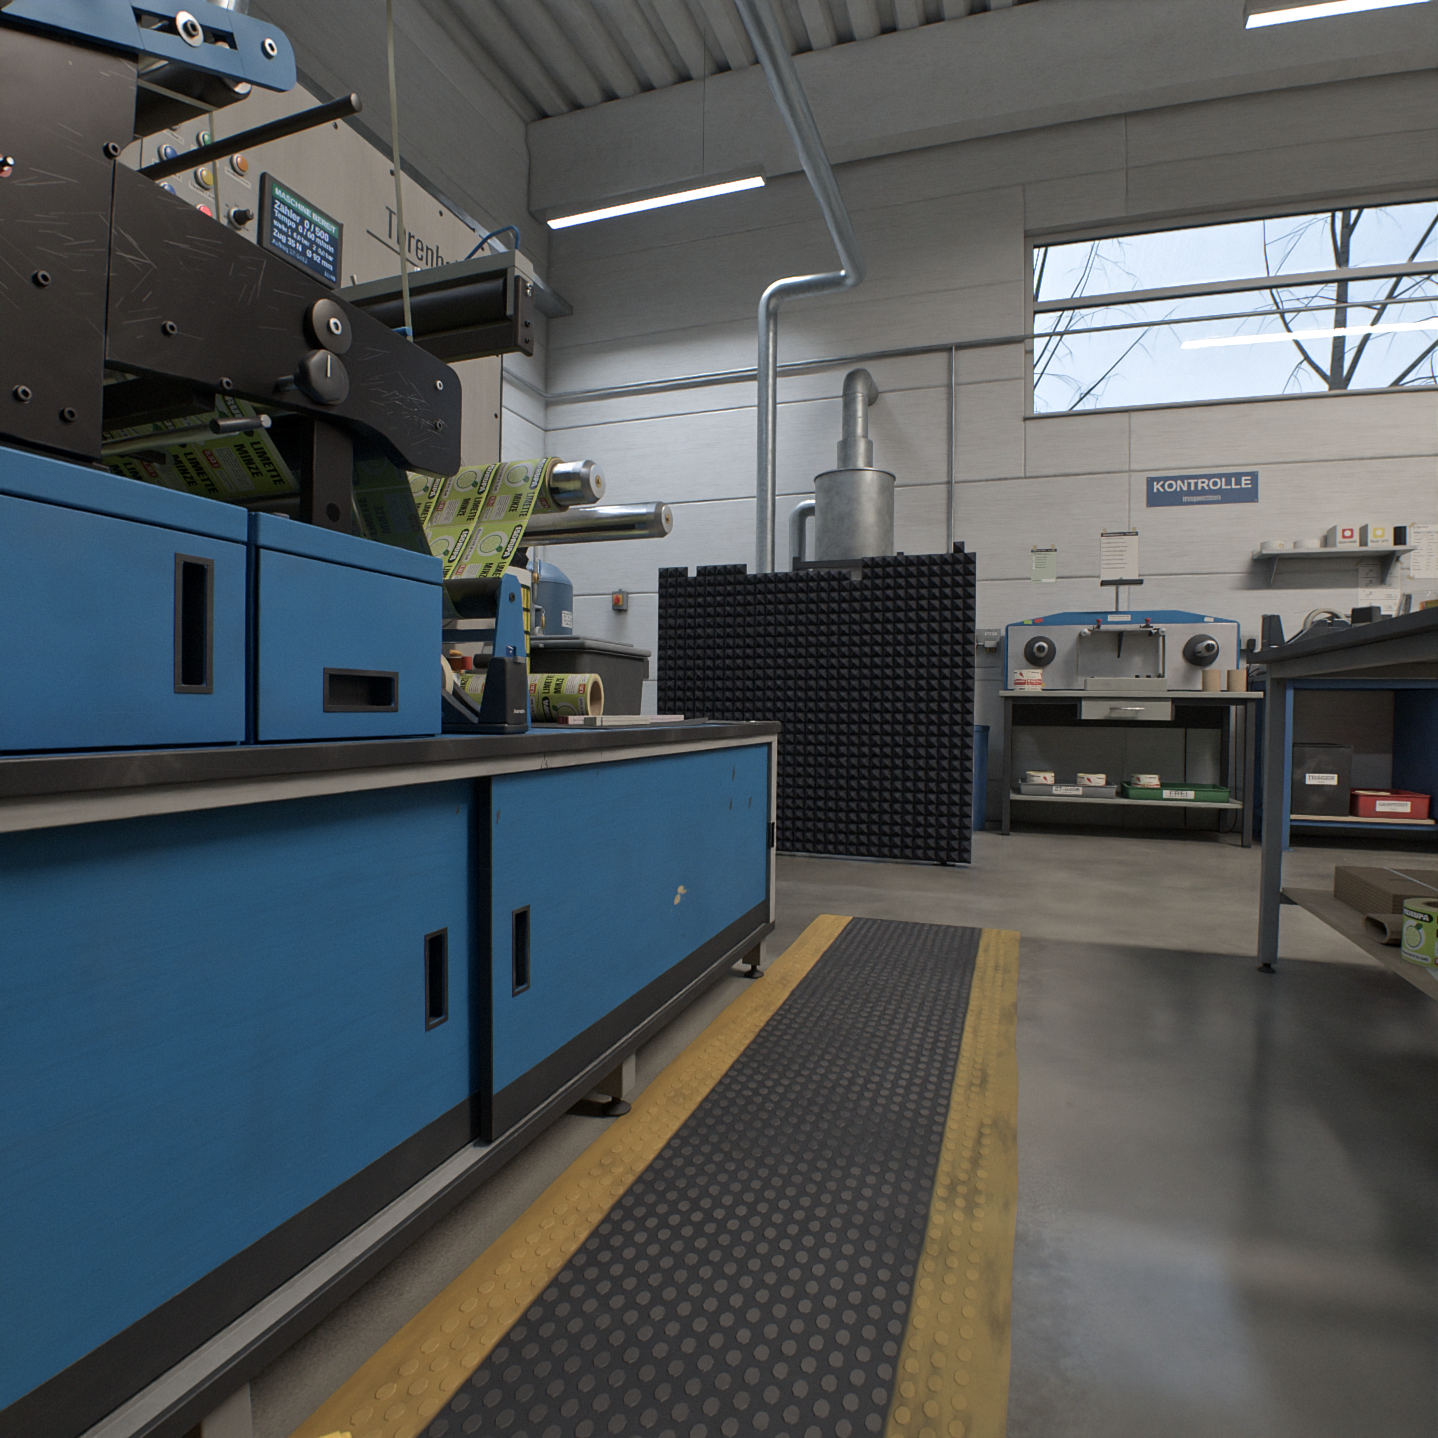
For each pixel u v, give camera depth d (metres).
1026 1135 1.327
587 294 6.110
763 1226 1.079
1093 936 2.530
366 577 0.828
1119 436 4.937
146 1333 0.616
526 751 1.044
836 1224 1.083
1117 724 4.899
